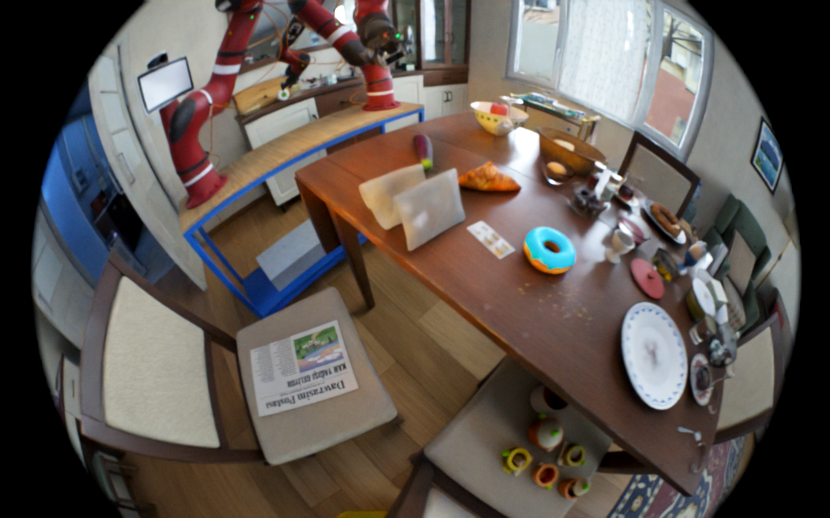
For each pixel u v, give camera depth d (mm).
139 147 648
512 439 428
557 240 375
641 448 168
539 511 299
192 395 306
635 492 437
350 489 666
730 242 655
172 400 242
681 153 913
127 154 497
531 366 281
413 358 1033
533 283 355
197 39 498
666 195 605
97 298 134
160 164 902
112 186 1297
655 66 619
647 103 931
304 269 1144
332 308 651
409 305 1200
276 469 680
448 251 398
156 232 785
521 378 518
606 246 406
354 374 538
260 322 620
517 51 1507
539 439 367
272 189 1466
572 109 1550
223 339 533
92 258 900
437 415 874
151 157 803
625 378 243
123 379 142
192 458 202
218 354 996
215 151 1248
